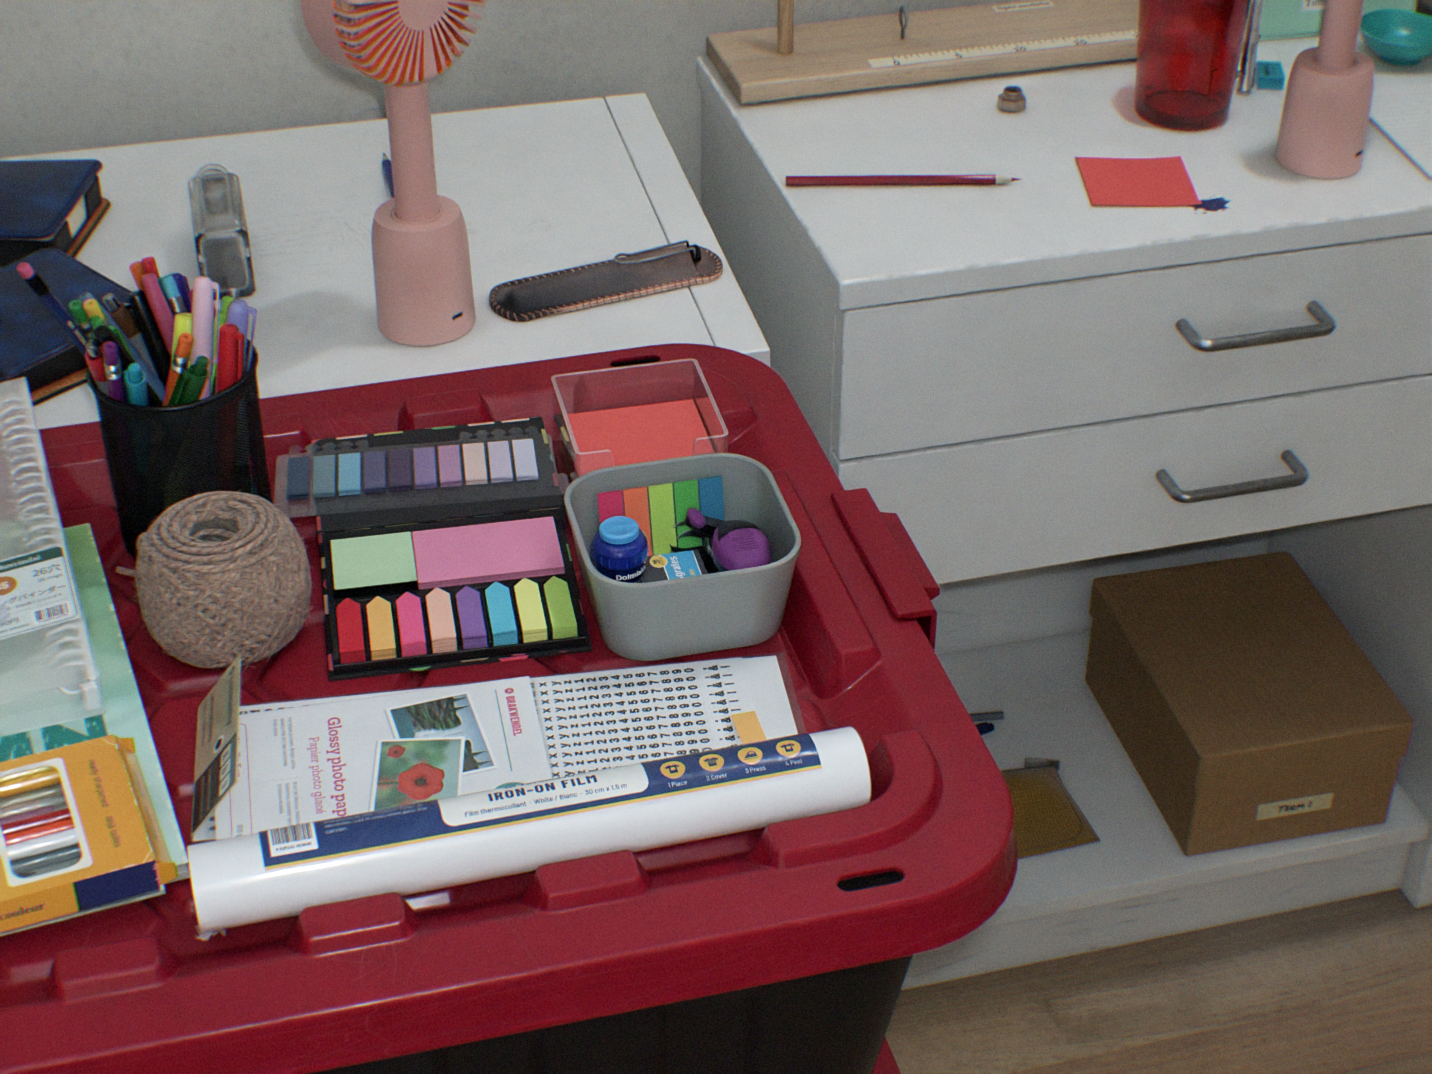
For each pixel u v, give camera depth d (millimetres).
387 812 955
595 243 1472
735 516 1169
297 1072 905
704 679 1085
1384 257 1541
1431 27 1731
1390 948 1960
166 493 1130
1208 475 1613
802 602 1116
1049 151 1594
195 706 1074
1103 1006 1907
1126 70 1712
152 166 1571
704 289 1419
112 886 942
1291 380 1583
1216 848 1918
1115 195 1534
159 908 968
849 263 1458
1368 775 1909
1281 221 1505
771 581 1082
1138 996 1916
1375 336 1580
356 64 1243
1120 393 1550
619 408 1247
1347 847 1937
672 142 1792
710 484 1156
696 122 1788
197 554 1065
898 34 1720
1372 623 1998
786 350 1614
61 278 1366
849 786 986
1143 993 1919
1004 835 979
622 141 1603
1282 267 1523
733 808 975
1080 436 1562
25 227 1424
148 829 961
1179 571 2057
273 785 1017
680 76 1761
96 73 1638
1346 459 1639
